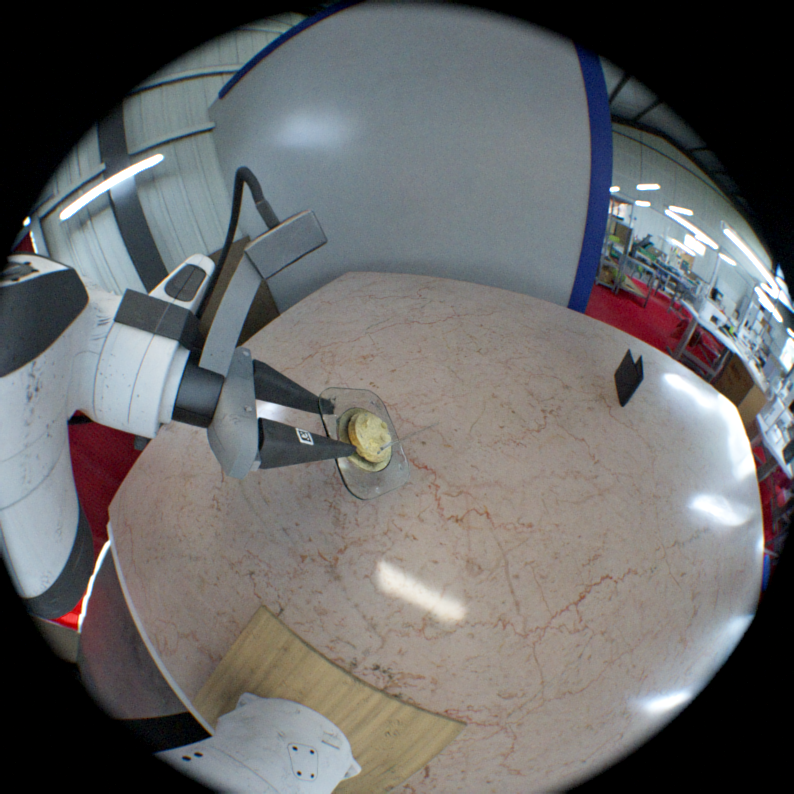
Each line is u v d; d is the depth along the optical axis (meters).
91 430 0.854
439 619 0.204
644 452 0.269
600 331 0.499
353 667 0.170
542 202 0.637
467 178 0.721
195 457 0.394
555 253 0.791
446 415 0.385
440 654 0.174
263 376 0.193
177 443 0.428
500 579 0.222
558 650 0.140
